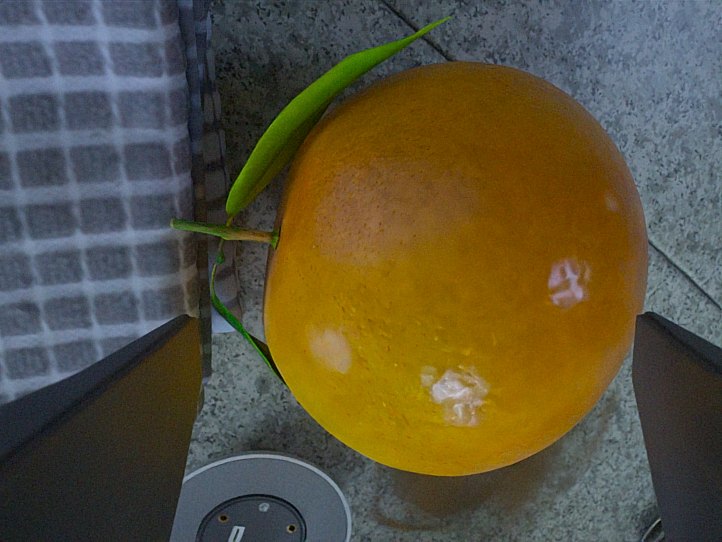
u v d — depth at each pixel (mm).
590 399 142
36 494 65
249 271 222
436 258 125
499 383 128
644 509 307
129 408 85
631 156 236
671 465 90
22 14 123
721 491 77
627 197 138
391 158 133
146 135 144
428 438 139
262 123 205
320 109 152
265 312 165
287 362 151
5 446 64
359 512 271
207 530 231
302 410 247
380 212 130
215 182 187
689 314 268
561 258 125
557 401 135
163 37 132
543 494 289
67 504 71
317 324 138
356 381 136
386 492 270
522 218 124
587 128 140
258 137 206
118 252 150
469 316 124
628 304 136
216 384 235
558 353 128
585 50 218
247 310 227
